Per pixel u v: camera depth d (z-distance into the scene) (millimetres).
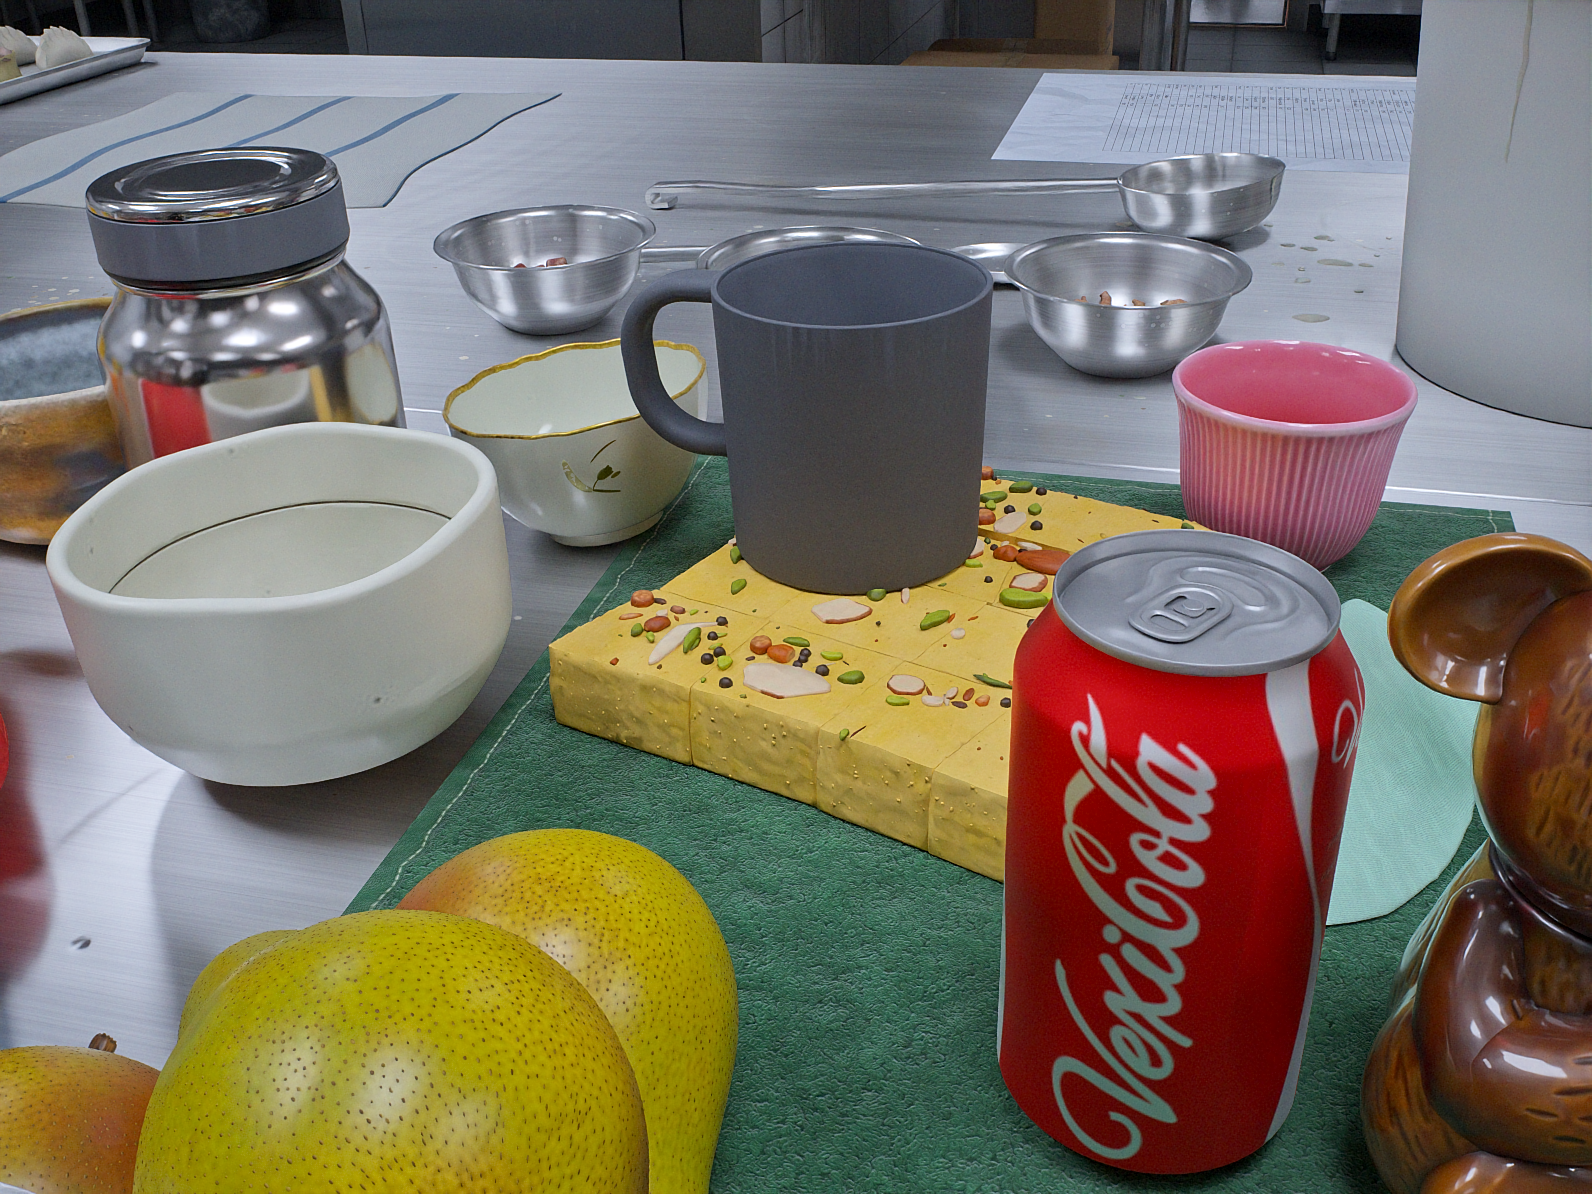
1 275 887
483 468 447
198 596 477
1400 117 1123
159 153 1138
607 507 537
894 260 495
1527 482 592
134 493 452
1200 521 522
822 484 450
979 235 896
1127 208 863
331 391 496
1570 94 578
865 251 496
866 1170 315
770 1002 357
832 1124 326
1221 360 538
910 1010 354
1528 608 264
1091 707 262
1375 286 798
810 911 384
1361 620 446
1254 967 277
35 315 627
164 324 478
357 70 1404
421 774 447
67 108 1297
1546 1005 271
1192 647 264
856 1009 354
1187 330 667
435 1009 207
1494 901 278
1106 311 658
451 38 2731
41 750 463
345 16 2764
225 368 477
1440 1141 276
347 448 481
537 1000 218
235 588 486
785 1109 329
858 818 411
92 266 896
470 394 574
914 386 437
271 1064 201
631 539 564
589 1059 218
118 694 401
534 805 426
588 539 560
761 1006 356
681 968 284
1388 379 516
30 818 434
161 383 479
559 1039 215
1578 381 626
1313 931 284
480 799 429
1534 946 273
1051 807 275
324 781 445
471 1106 200
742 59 2617
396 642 400
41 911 399
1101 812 266
